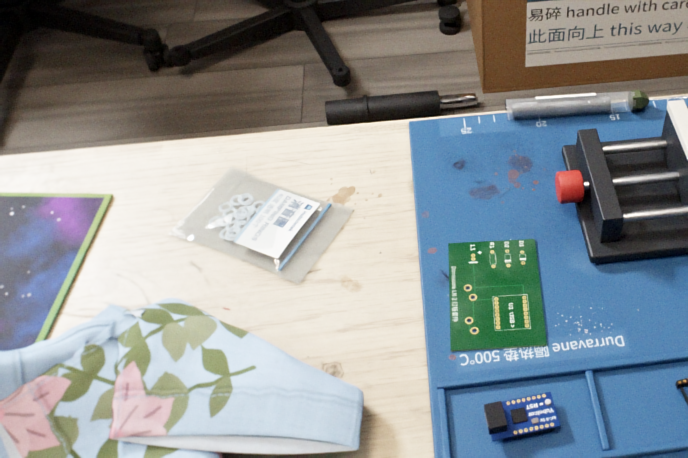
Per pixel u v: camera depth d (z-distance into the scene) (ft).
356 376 1.357
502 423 1.241
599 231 1.495
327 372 1.362
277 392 1.225
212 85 5.677
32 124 5.397
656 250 1.496
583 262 1.510
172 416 1.214
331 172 1.682
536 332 1.399
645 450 1.245
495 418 1.247
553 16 5.228
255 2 6.370
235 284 1.486
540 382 1.339
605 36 5.403
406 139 1.750
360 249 1.542
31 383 1.220
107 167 1.690
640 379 1.343
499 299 1.446
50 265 1.505
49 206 1.605
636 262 1.510
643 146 1.626
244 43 5.850
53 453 1.214
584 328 1.411
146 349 1.248
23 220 1.580
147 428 1.211
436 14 6.265
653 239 1.511
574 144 1.727
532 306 1.436
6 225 1.571
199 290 1.476
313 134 1.760
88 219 1.582
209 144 1.738
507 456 1.251
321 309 1.448
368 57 5.897
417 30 6.123
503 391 1.328
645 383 1.338
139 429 1.212
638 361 1.352
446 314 1.430
